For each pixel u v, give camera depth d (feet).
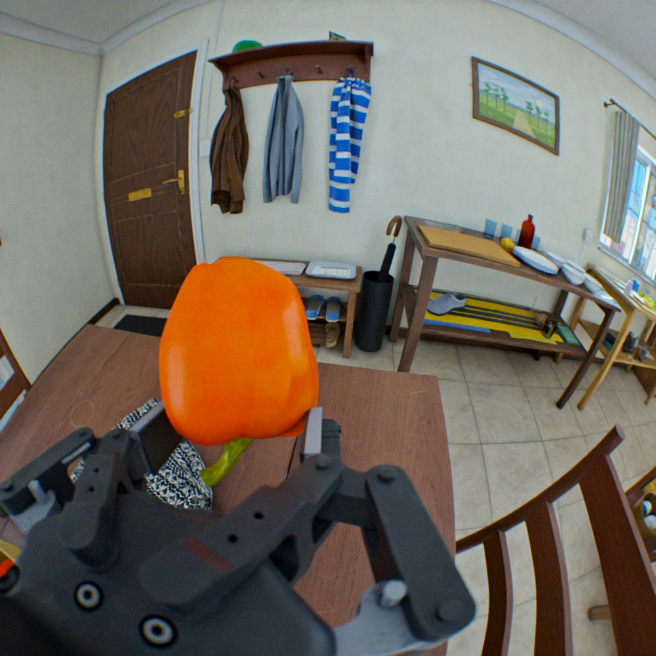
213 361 0.299
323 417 1.272
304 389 0.344
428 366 5.303
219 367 0.299
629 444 2.856
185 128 3.823
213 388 0.296
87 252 5.142
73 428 0.972
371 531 0.228
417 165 3.979
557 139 2.669
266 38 2.551
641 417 3.335
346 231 4.936
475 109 2.967
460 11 1.494
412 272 5.196
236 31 2.359
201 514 0.179
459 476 3.346
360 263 5.267
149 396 1.270
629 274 3.597
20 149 1.561
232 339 0.310
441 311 4.121
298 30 2.422
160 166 4.349
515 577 1.772
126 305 6.785
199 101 3.451
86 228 4.839
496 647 0.398
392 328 5.680
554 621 0.279
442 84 2.858
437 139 3.598
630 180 2.059
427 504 0.907
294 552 0.185
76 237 4.551
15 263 2.606
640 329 4.240
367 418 1.275
